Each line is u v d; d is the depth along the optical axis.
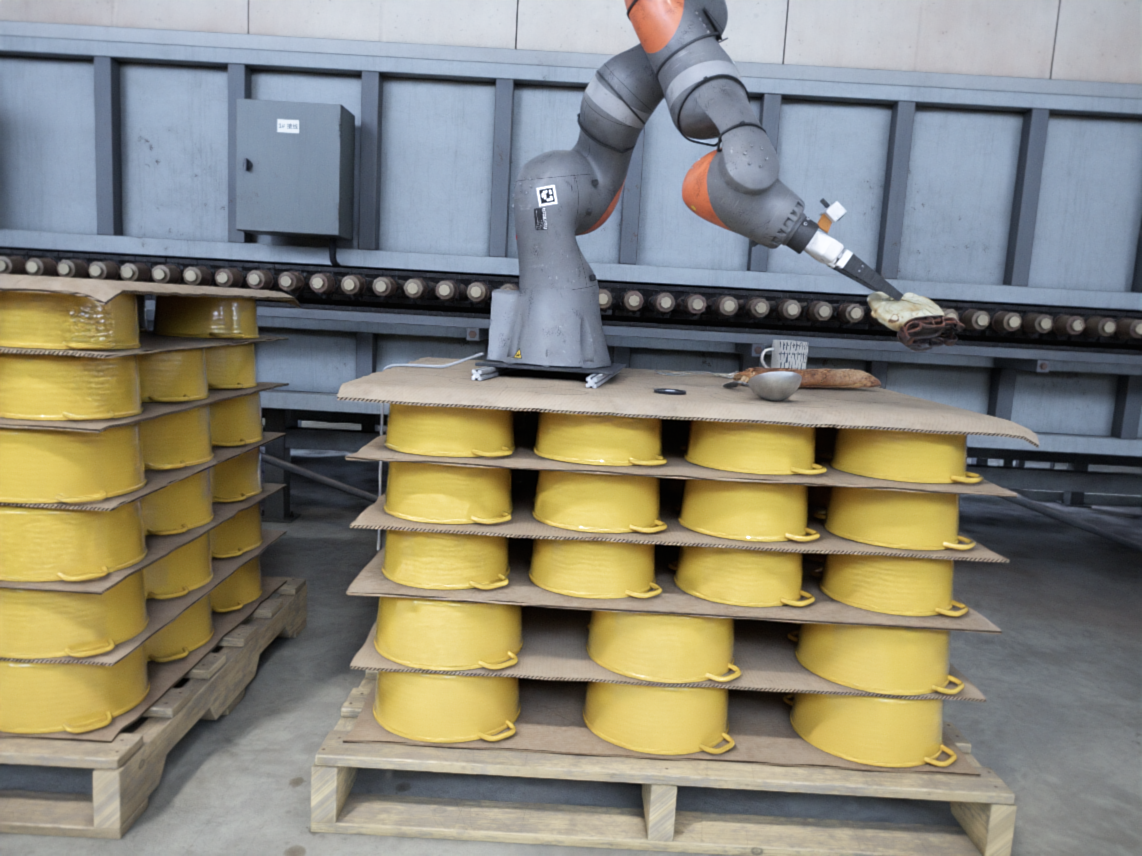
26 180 3.125
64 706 1.508
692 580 1.584
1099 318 2.803
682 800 1.669
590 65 3.001
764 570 1.535
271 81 3.072
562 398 1.474
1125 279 3.146
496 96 3.013
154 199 3.131
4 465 1.433
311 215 2.895
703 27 1.536
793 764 1.537
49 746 1.470
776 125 3.020
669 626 1.516
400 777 1.695
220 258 3.095
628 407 1.460
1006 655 2.517
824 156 3.094
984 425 1.468
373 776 1.693
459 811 1.558
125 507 1.555
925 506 1.517
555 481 1.543
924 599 1.537
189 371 1.804
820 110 3.072
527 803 1.595
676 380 1.965
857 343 2.842
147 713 1.627
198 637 1.893
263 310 2.841
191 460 1.819
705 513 1.550
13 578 1.455
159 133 3.099
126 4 3.007
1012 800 1.490
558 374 1.948
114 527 1.533
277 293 2.158
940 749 1.602
